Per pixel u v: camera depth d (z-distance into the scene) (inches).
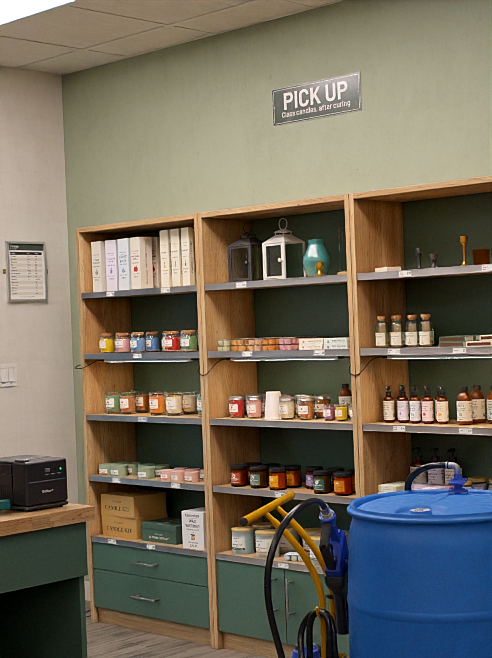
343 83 212.28
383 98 206.81
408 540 128.76
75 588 141.16
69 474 263.60
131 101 249.66
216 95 233.31
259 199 226.62
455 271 183.09
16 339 254.96
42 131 260.82
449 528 127.95
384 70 206.49
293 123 220.48
